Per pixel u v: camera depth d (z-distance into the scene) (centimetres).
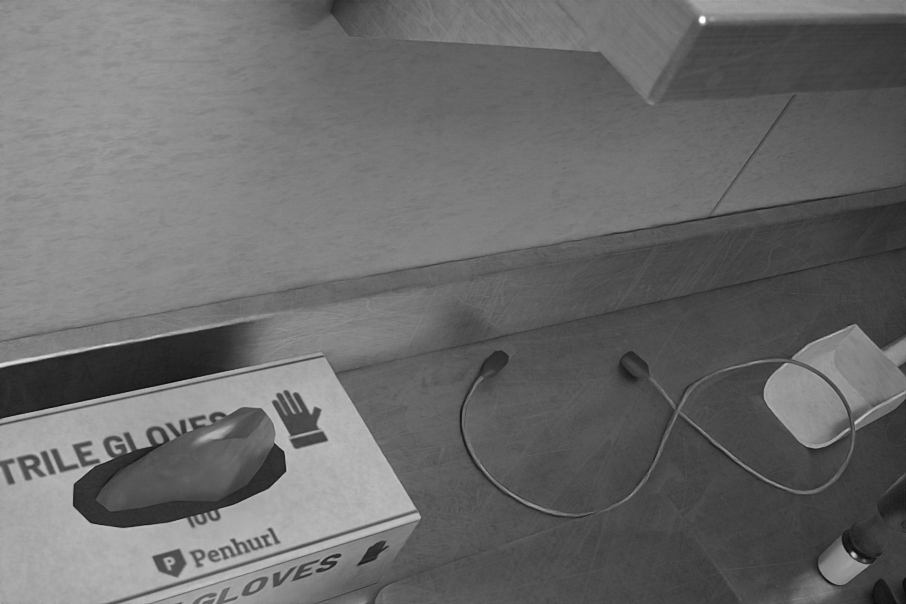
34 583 56.0
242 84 58.3
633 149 81.0
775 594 80.7
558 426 84.7
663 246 90.0
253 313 71.3
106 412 63.8
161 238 64.6
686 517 82.8
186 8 52.8
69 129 55.2
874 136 98.1
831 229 103.7
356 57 60.7
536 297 86.5
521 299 85.6
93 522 59.1
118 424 63.5
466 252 81.2
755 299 102.7
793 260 105.0
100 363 67.2
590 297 90.8
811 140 93.0
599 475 82.8
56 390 67.2
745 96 33.2
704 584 69.1
